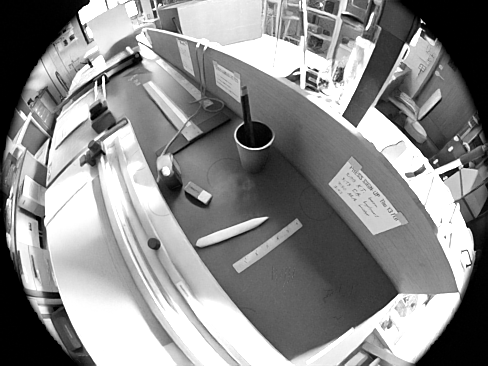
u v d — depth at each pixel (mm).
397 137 543
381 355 185
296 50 717
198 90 523
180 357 200
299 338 239
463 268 287
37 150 1338
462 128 997
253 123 323
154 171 391
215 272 299
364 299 261
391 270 258
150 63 684
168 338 216
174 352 204
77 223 302
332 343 226
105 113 397
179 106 492
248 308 270
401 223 197
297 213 346
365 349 247
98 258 272
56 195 336
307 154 324
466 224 761
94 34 572
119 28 683
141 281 241
